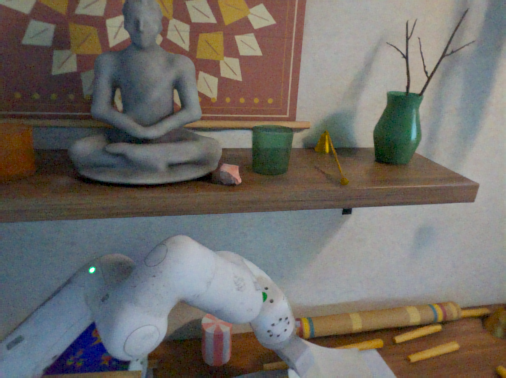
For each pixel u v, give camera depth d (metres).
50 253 0.720
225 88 0.655
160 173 0.510
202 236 0.776
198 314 0.854
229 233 0.786
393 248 0.899
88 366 0.602
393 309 0.909
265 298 0.567
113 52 0.509
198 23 0.604
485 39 0.735
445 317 0.920
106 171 0.508
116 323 0.397
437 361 0.845
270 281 0.615
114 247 0.744
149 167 0.507
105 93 0.515
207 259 0.447
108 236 0.732
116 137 0.531
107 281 0.452
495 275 1.015
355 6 0.658
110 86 0.516
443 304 0.938
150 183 0.495
